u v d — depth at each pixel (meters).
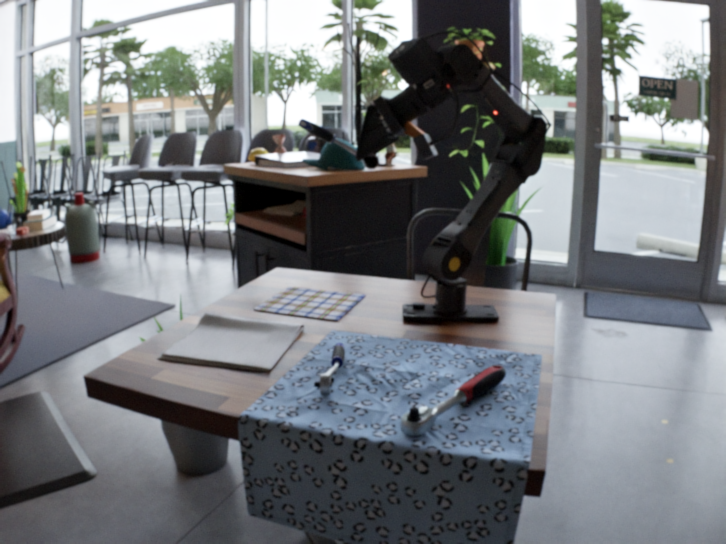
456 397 0.742
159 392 0.786
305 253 2.196
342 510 0.704
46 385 2.311
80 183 5.603
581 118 3.502
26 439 1.827
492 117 1.066
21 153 6.032
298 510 0.731
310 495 0.715
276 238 2.448
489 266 3.058
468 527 0.647
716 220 3.271
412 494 0.660
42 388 2.279
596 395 2.267
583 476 1.716
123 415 2.113
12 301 2.561
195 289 3.778
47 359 2.559
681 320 3.075
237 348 0.940
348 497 0.695
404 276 2.500
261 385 0.819
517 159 1.068
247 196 2.689
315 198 2.122
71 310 3.285
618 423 2.027
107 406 2.174
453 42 3.605
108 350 2.739
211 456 1.746
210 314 1.058
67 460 1.734
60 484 1.608
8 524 1.379
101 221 5.616
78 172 5.554
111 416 2.098
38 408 2.065
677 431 1.918
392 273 2.451
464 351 0.936
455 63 0.955
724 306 3.313
